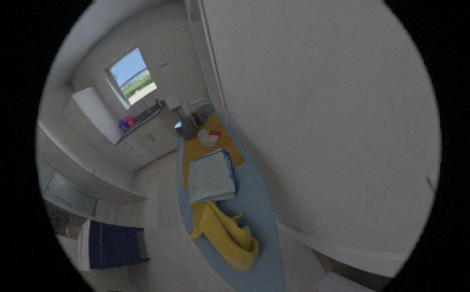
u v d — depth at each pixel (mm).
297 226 307
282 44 96
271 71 159
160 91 1184
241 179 277
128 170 1211
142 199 963
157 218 784
